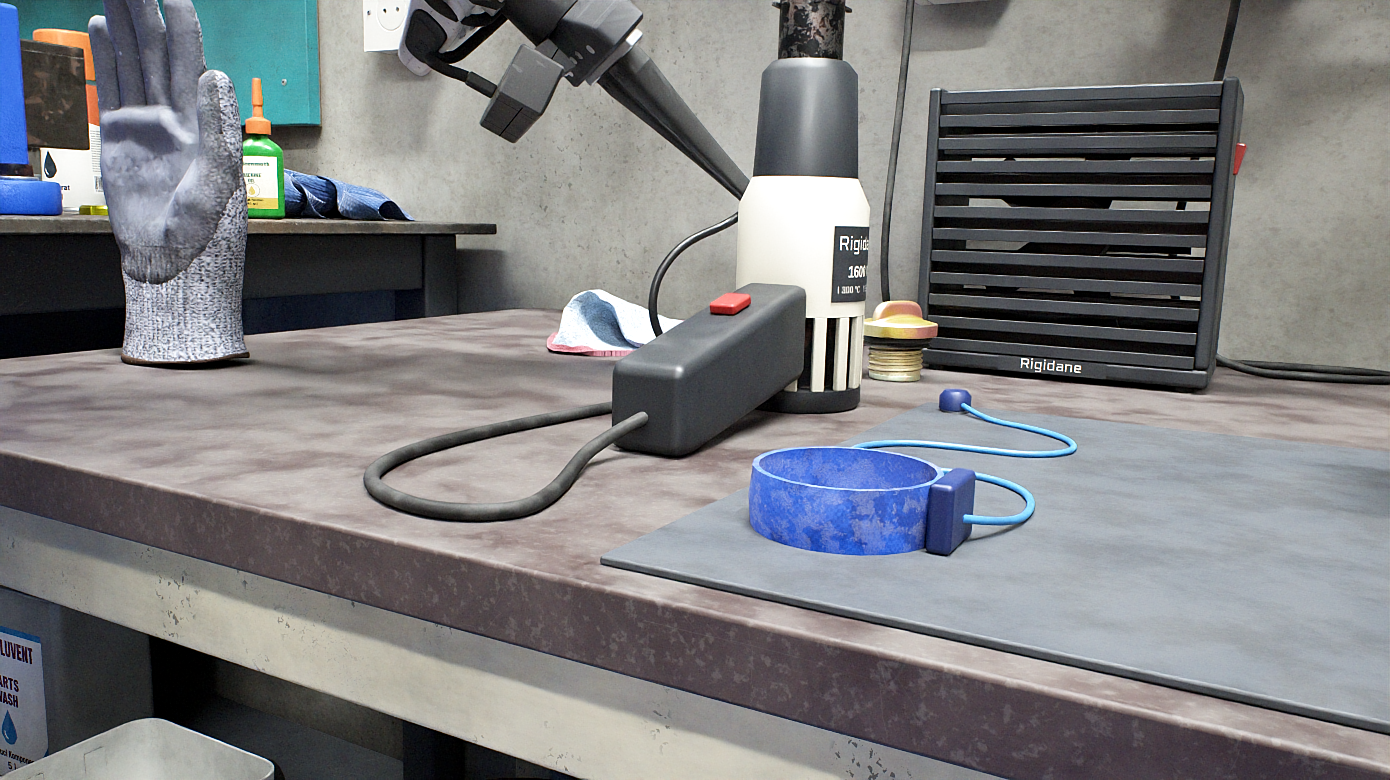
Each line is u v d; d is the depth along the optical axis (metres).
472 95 1.183
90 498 0.408
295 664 0.415
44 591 0.496
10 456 0.432
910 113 0.947
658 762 0.335
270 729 1.393
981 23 0.907
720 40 1.028
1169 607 0.281
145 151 0.657
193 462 0.422
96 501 0.406
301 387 0.605
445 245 1.164
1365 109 0.783
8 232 0.726
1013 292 0.801
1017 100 0.696
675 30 1.050
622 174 1.101
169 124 0.645
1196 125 0.728
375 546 0.335
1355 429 0.563
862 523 0.315
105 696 1.206
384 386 0.616
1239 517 0.372
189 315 0.654
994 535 0.342
